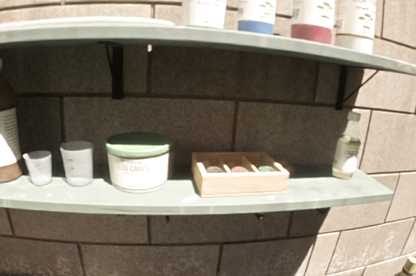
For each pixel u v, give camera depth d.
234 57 0.592
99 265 0.708
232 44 0.400
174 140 0.629
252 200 0.497
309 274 0.840
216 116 0.627
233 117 0.634
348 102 0.667
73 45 0.533
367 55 0.435
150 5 0.538
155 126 0.613
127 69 0.568
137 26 0.371
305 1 0.457
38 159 0.592
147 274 0.739
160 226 0.695
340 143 0.598
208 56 0.584
